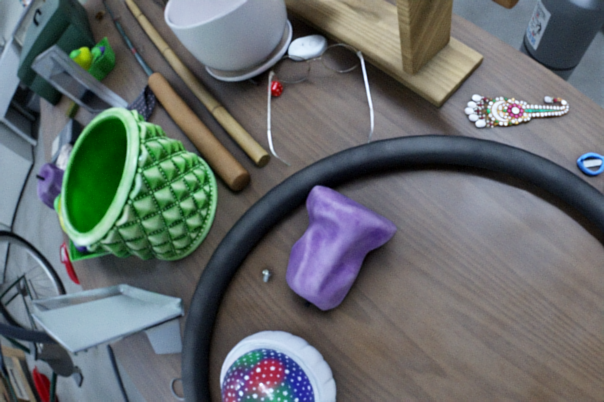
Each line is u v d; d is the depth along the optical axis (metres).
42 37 0.299
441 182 0.375
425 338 0.324
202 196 0.334
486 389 0.306
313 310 0.332
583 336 0.321
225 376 0.240
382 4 0.442
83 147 0.245
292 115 0.404
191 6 0.352
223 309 0.330
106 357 0.906
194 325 0.293
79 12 0.460
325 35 0.445
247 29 0.327
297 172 0.350
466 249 0.353
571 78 1.288
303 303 0.335
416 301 0.336
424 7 0.307
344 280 0.293
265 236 0.357
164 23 0.479
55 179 0.284
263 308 0.332
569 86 0.416
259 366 0.244
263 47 0.370
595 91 1.270
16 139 1.008
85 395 0.809
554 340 0.321
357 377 0.311
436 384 0.309
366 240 0.293
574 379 0.306
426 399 0.304
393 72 0.404
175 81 0.430
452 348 0.321
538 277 0.342
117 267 0.339
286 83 0.420
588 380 0.305
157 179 0.255
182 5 0.334
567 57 0.849
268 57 0.421
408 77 0.400
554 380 0.307
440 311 0.333
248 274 0.343
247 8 0.306
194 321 0.294
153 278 0.338
